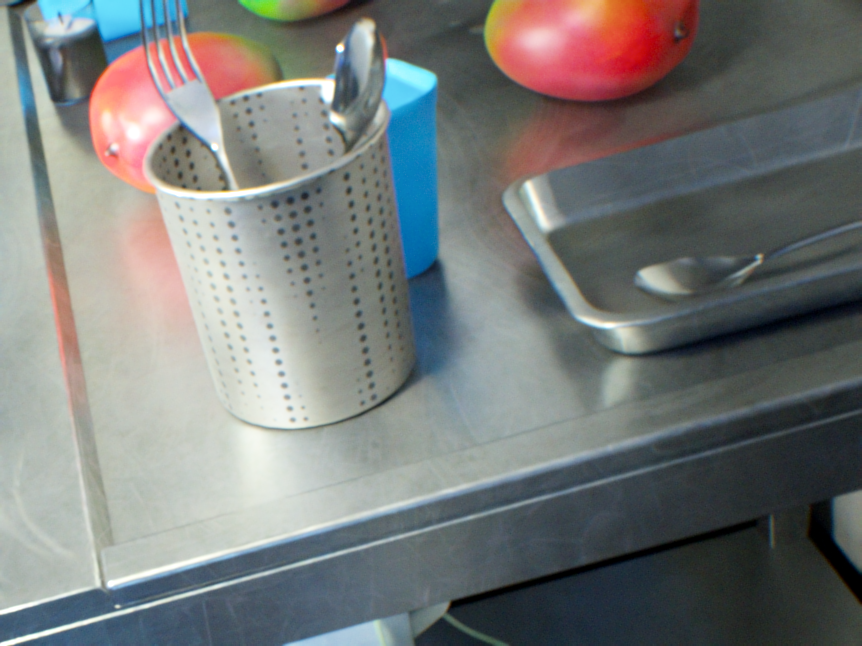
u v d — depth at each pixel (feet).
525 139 3.128
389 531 2.299
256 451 2.548
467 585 2.368
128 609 2.337
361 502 2.303
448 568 2.346
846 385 2.232
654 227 2.752
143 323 2.958
